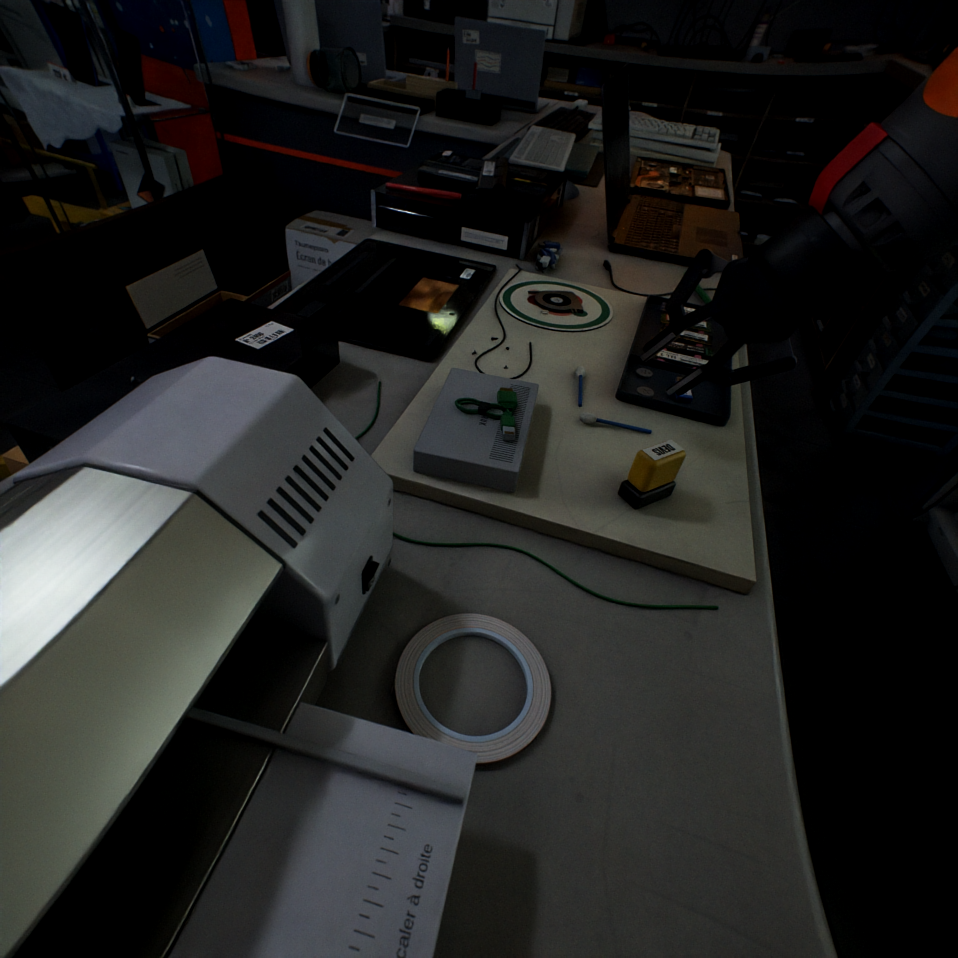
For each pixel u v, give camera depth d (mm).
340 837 271
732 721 395
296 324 658
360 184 2041
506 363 696
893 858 1202
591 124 1688
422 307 819
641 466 494
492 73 1995
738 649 439
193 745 295
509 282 881
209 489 283
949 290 1941
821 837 1204
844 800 1262
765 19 3524
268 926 247
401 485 527
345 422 604
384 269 899
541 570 477
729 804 355
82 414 500
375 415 614
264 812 275
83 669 219
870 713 1419
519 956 293
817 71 3203
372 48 2052
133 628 236
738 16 3609
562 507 511
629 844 333
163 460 287
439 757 301
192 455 292
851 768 1314
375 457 538
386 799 284
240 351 602
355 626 420
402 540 487
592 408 638
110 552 247
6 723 200
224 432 308
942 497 1834
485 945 294
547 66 3703
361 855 266
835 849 1193
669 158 1682
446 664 404
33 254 1328
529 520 504
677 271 1030
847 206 427
